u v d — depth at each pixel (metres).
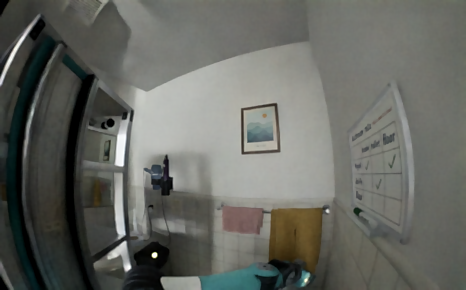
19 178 0.072
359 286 0.212
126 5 0.507
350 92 0.372
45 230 0.111
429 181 0.089
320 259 0.656
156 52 0.964
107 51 0.807
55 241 0.129
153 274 0.191
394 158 0.171
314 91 0.827
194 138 1.116
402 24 0.083
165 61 1.084
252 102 0.976
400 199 0.145
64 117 0.198
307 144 0.804
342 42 0.327
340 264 0.424
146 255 0.361
